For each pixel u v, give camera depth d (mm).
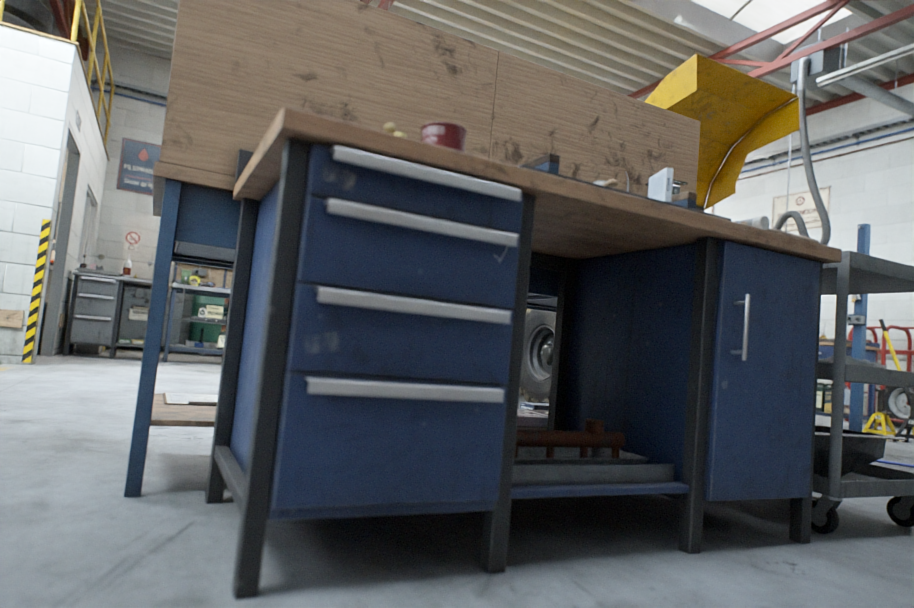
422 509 1187
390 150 1132
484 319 1201
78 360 5956
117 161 9051
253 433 1051
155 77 9310
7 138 4977
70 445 2113
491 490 1238
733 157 5461
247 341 1536
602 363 1941
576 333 2077
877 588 1399
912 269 1961
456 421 1205
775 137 5106
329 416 1090
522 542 1484
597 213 1439
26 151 5032
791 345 1682
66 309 6695
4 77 4980
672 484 1525
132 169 9132
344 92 1839
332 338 1096
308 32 1794
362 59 1868
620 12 7007
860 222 8195
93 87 8881
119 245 9035
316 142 1103
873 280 2008
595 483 1439
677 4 7099
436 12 7439
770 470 1630
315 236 1086
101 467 1845
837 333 1817
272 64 1744
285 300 1077
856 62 7667
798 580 1400
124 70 9123
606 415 1897
